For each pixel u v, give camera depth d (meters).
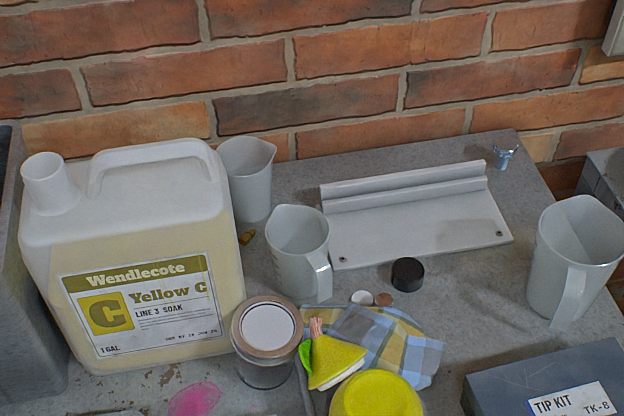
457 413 0.727
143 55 0.822
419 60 0.905
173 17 0.793
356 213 0.907
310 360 0.737
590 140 1.084
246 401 0.742
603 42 0.905
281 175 0.968
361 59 0.887
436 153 0.990
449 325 0.799
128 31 0.795
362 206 0.905
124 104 0.868
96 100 0.856
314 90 0.909
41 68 0.809
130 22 0.788
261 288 0.840
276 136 0.955
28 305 0.663
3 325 0.642
